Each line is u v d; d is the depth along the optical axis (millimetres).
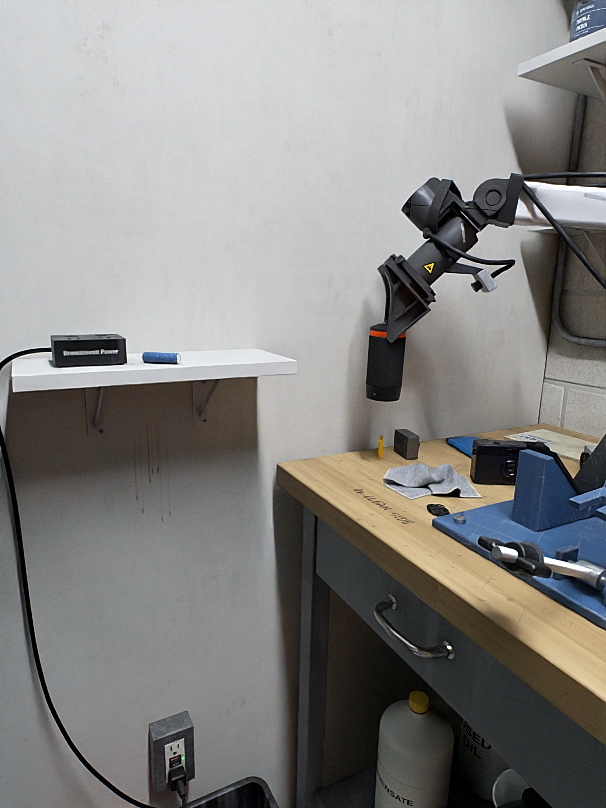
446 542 651
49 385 609
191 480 880
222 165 796
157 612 902
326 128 860
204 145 778
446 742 904
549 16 1023
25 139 675
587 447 896
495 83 997
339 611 1094
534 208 765
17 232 692
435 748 890
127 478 829
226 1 751
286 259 876
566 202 755
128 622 881
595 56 866
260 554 974
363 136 893
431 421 1102
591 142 1088
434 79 934
